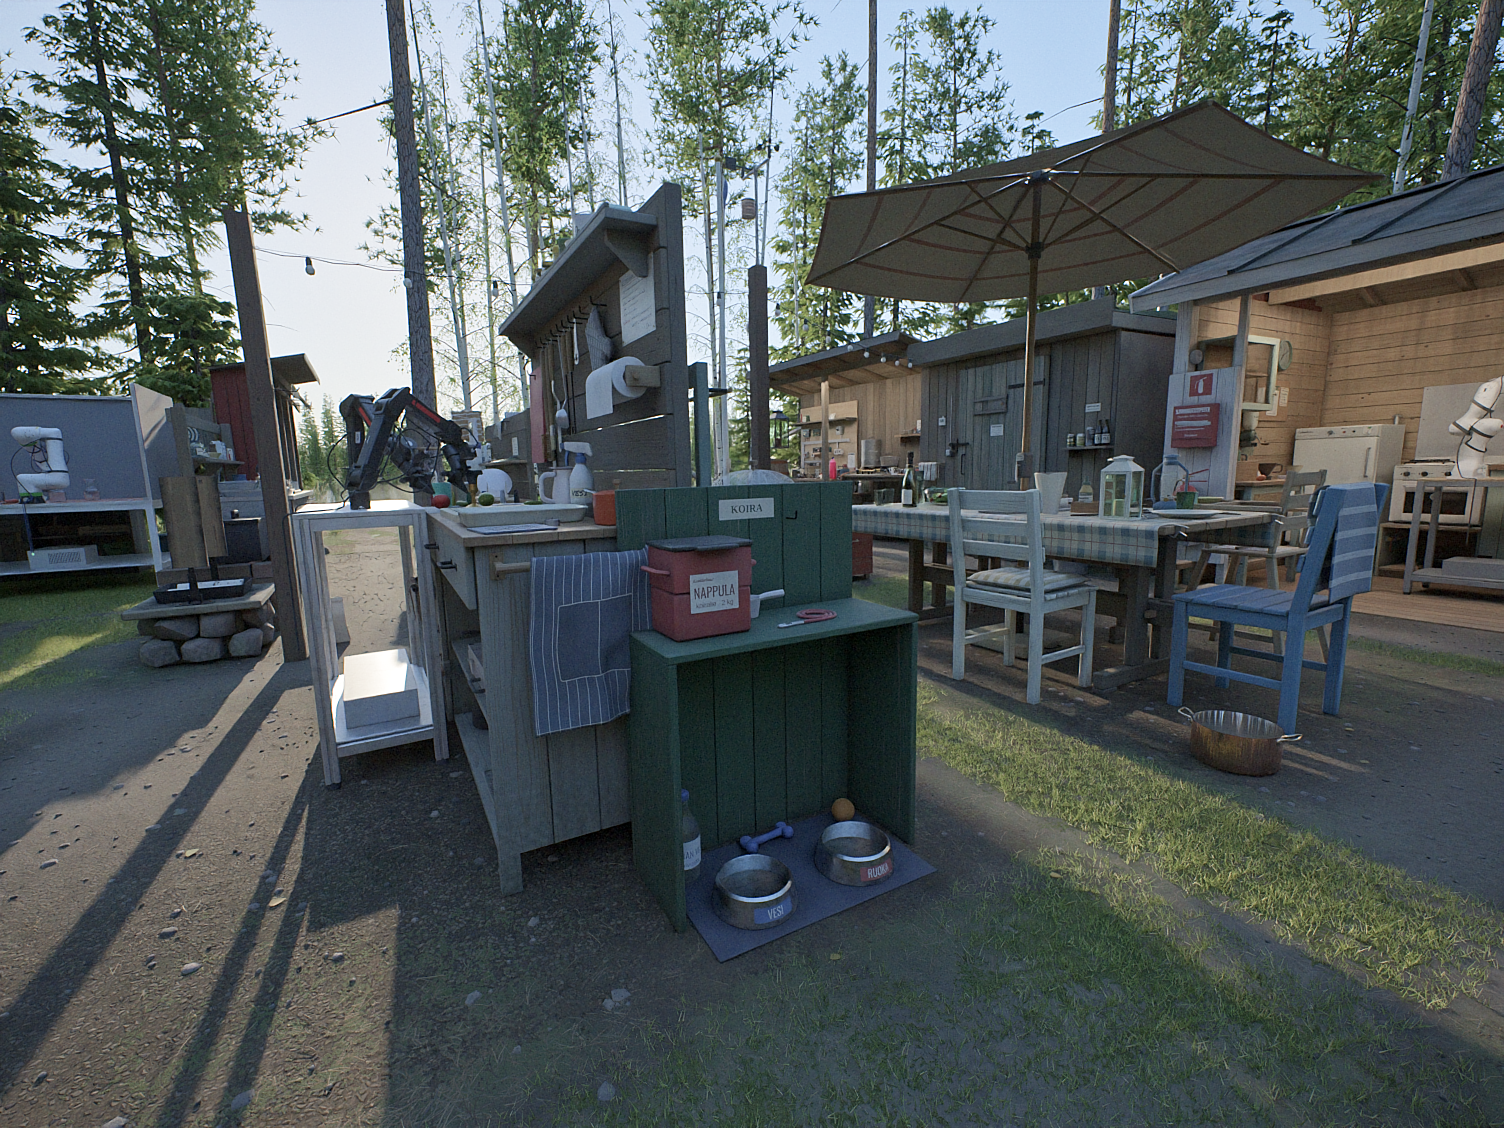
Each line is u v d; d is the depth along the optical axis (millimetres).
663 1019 1211
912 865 1644
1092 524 2682
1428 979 1272
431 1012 1243
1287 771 2109
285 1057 1157
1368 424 5727
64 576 6958
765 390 4462
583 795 1631
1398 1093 1049
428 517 2313
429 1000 1271
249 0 12728
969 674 3123
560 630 1465
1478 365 5145
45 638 4253
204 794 2123
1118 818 1850
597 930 1449
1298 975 1285
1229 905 1462
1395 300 5633
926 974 1303
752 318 4398
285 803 2049
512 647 1505
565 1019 1217
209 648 3591
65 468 5810
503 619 1488
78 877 1699
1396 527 5207
